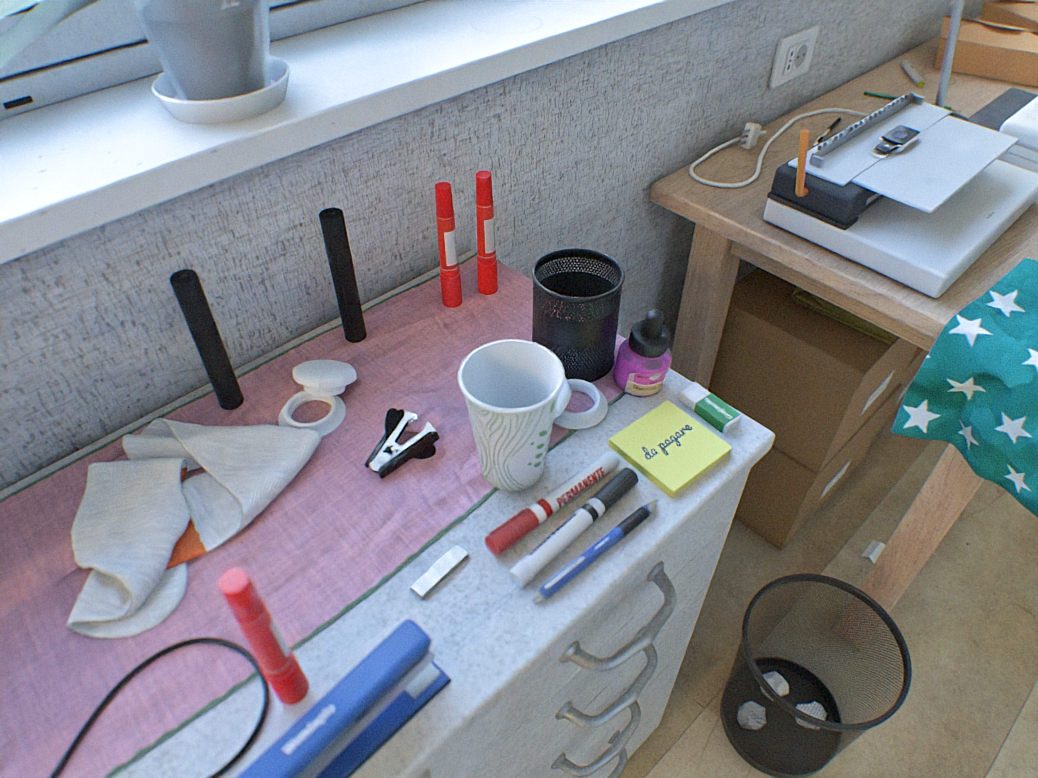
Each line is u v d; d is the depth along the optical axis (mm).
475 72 721
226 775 436
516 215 903
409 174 749
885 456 1644
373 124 670
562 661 575
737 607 1370
